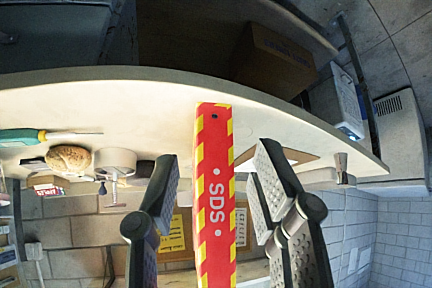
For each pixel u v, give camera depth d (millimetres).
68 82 102
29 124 135
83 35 101
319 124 246
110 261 641
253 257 937
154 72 138
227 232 217
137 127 239
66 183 466
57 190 436
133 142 297
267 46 406
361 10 297
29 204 465
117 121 207
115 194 358
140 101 171
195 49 519
